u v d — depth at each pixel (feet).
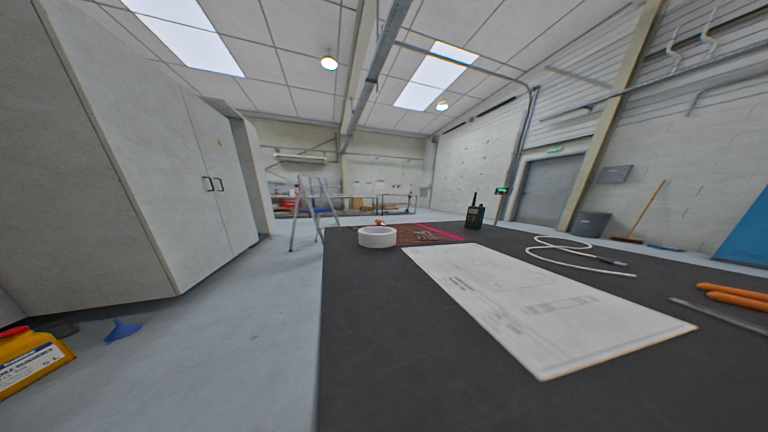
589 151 9.729
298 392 2.057
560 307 0.634
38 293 2.721
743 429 0.308
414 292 0.723
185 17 8.982
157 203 3.071
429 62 12.004
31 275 2.631
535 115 12.665
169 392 2.042
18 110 2.128
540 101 12.270
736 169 6.632
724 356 0.448
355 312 0.598
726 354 0.454
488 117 16.147
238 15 8.899
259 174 8.000
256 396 2.012
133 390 2.058
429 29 9.714
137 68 2.947
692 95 7.284
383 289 0.743
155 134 3.156
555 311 0.612
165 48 10.728
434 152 24.472
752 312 0.621
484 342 0.482
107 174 2.540
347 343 0.474
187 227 3.670
